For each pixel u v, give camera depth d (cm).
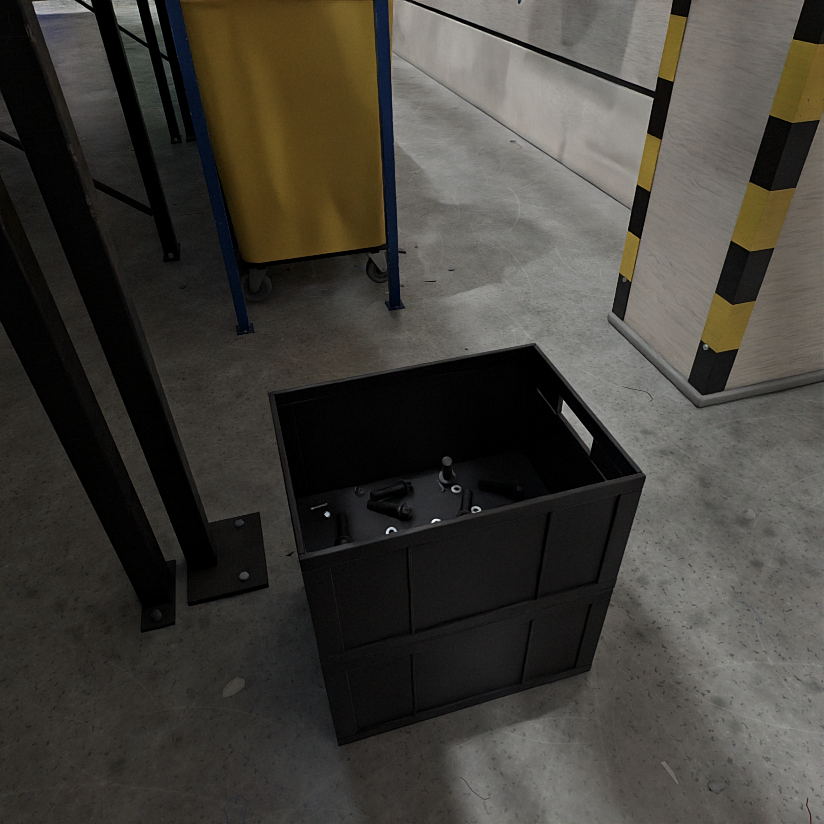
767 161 117.0
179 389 160.7
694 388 150.1
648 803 84.5
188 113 333.1
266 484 133.3
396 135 335.1
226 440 144.7
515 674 93.0
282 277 208.4
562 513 72.4
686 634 103.8
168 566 116.2
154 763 90.0
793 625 104.6
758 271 129.1
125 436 146.7
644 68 222.3
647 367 163.3
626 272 168.4
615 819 83.1
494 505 97.0
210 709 95.9
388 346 174.1
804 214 123.8
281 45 147.9
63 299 200.1
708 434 142.3
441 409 96.3
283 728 93.4
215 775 88.6
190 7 138.6
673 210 145.7
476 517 67.8
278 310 191.3
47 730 94.0
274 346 175.5
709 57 126.3
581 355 168.3
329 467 97.0
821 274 135.1
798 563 114.2
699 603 108.3
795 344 146.4
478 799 85.4
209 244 230.6
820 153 116.2
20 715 95.9
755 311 136.3
